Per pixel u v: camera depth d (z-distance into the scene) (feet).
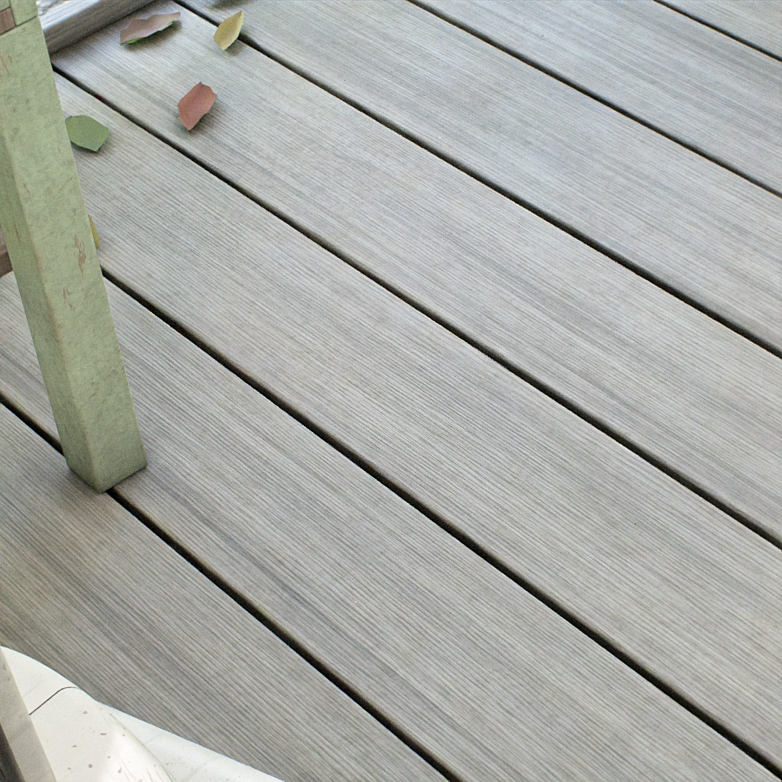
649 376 5.534
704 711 4.737
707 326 5.650
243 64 6.783
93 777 2.111
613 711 4.757
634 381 5.527
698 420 5.398
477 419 5.486
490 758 4.700
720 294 5.735
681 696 4.779
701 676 4.804
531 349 5.659
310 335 5.796
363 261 6.002
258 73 6.737
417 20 6.857
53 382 5.276
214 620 5.083
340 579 5.134
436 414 5.517
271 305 5.905
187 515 5.347
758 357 5.542
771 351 5.587
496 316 5.770
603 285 5.815
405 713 4.817
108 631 5.094
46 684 2.173
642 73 6.512
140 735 3.223
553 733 4.731
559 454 5.362
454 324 5.768
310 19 6.930
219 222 6.202
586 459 5.339
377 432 5.492
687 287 5.771
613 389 5.514
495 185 6.204
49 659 5.050
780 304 5.680
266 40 6.868
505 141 6.336
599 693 4.798
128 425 5.375
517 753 4.702
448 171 6.261
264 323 5.853
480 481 5.324
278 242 6.104
